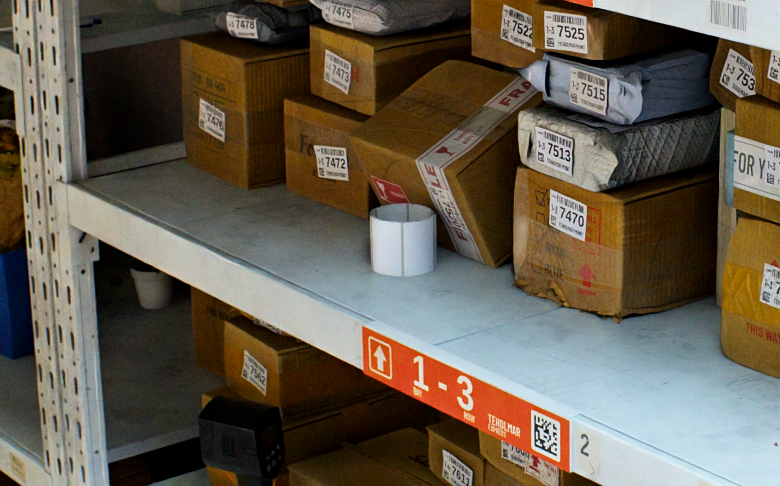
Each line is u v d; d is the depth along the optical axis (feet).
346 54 8.215
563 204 7.192
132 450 9.614
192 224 8.084
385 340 7.001
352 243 7.905
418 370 6.893
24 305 10.503
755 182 6.603
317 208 8.312
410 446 8.931
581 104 7.132
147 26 9.208
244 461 8.309
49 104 8.567
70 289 8.727
